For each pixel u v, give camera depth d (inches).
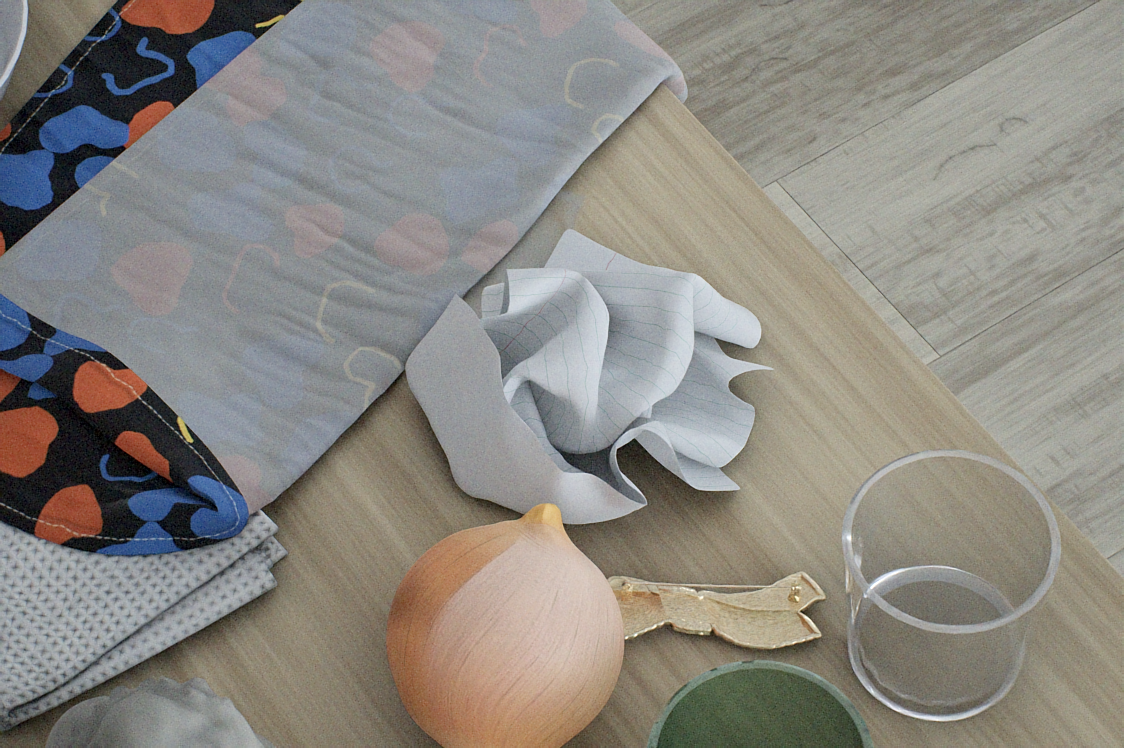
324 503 42.29
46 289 44.55
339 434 42.75
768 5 93.29
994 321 85.87
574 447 41.62
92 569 41.24
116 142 46.27
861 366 43.49
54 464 42.23
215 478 41.59
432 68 46.96
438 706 38.04
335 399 43.06
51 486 42.00
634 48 47.10
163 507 41.05
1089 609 40.98
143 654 40.54
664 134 46.17
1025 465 82.92
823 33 92.55
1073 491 82.38
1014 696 40.21
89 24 47.80
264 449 42.53
